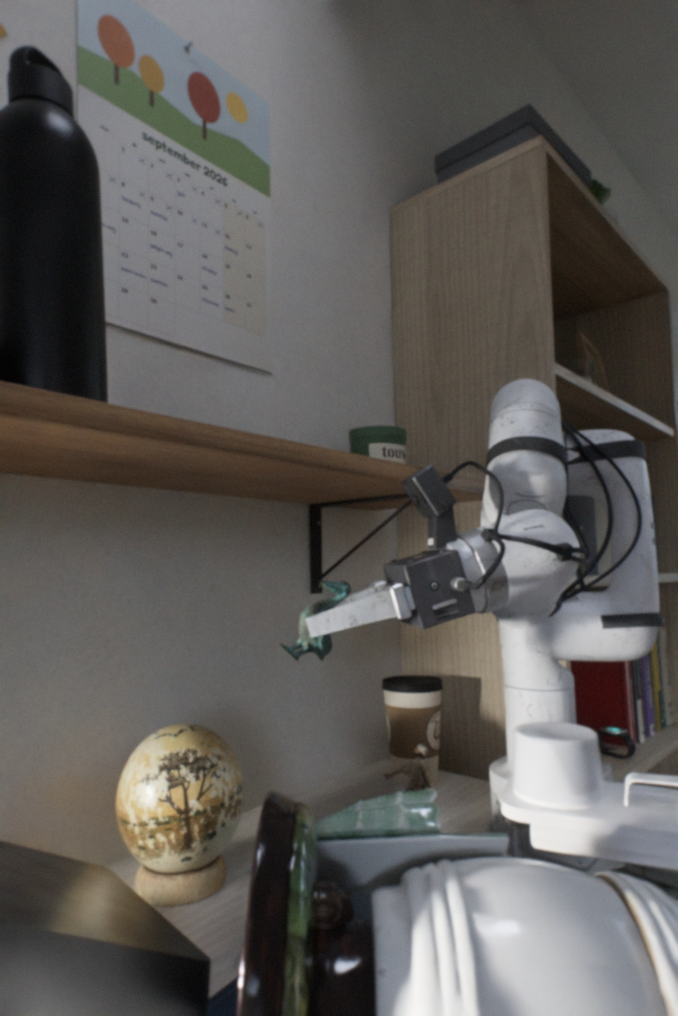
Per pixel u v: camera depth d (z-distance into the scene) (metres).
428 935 0.285
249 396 0.930
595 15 1.797
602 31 1.849
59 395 0.456
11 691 0.657
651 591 0.729
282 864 0.295
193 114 0.890
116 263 0.781
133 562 0.769
